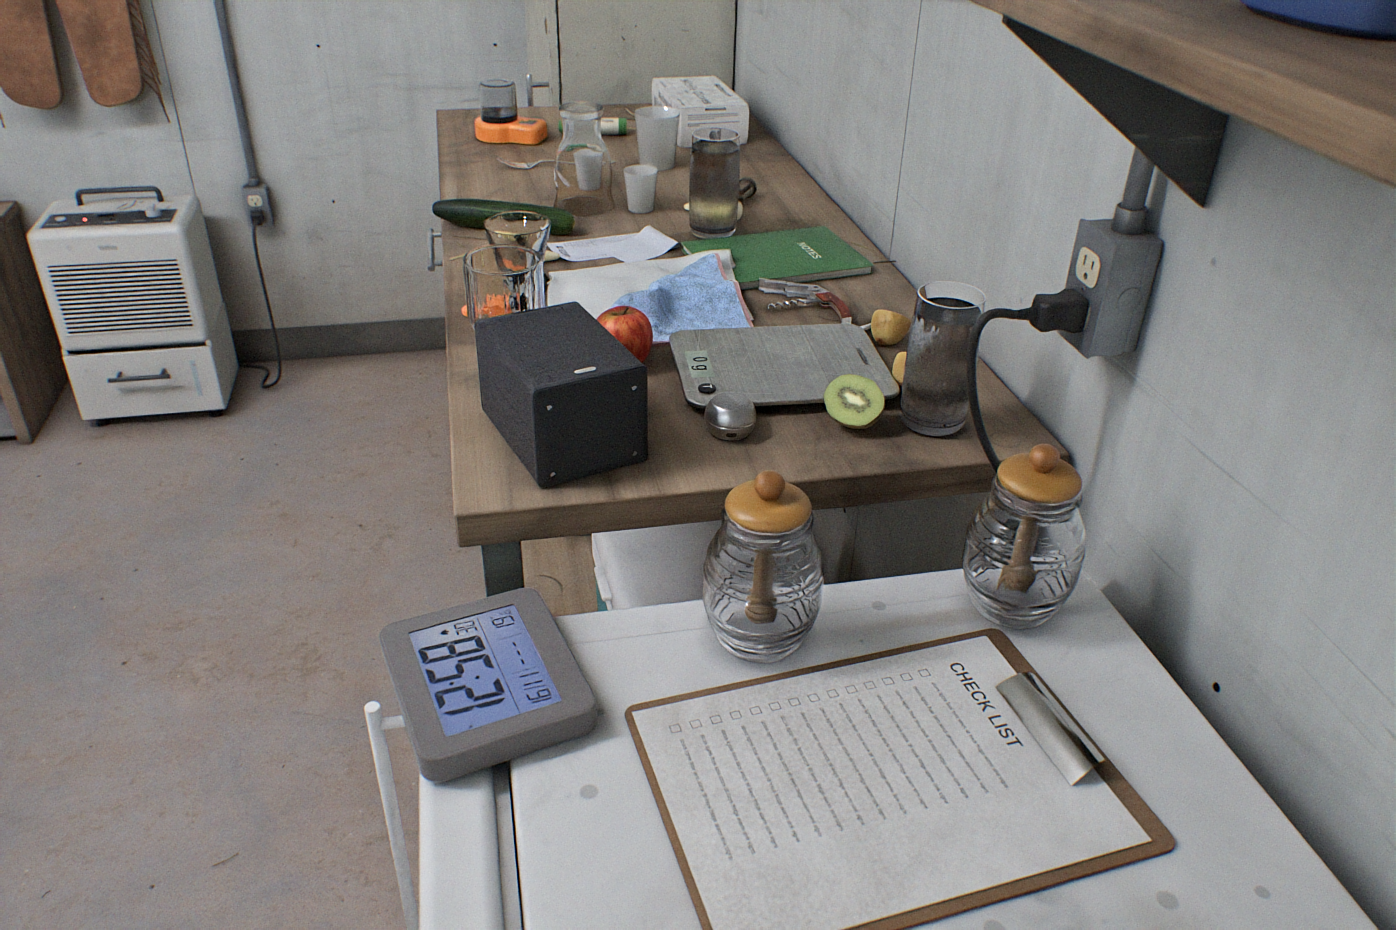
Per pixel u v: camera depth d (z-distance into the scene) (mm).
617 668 855
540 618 866
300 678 2037
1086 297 922
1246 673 838
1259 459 802
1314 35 527
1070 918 677
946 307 987
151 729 1922
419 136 2858
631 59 2119
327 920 1614
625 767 771
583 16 2059
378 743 876
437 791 754
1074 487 840
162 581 2266
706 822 727
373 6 2674
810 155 1758
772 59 1915
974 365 938
